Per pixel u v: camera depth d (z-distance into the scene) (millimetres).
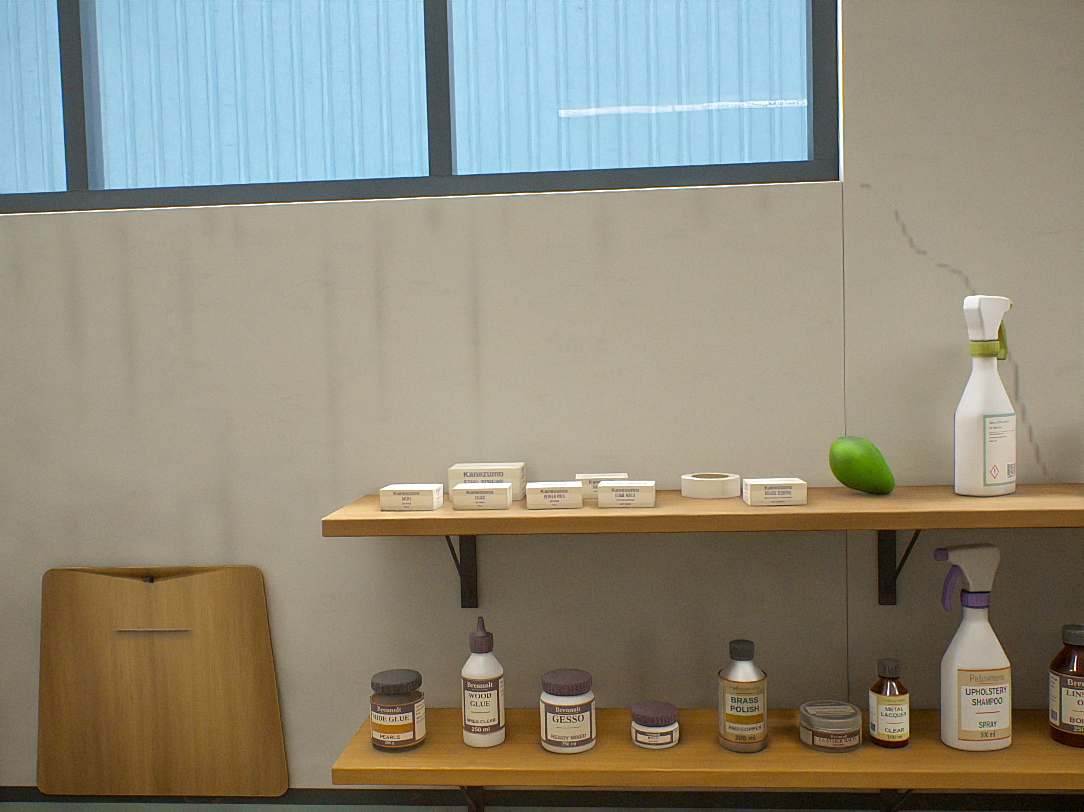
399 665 1507
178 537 1523
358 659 1512
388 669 1509
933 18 1395
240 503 1512
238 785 1527
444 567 1493
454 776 1283
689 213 1436
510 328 1466
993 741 1288
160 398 1513
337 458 1497
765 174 1449
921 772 1236
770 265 1432
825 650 1456
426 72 1479
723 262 1437
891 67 1403
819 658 1457
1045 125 1392
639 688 1481
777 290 1433
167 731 1531
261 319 1494
